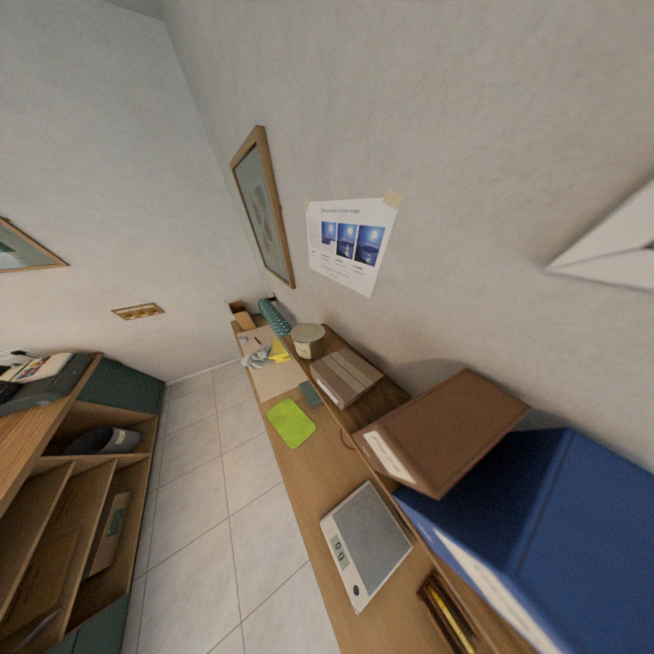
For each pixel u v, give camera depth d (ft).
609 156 0.340
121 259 3.230
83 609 2.582
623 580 0.312
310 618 2.650
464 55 0.423
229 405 5.572
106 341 4.153
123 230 2.976
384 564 1.619
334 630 1.419
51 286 3.048
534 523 0.370
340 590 1.567
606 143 0.336
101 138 2.284
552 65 0.344
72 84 1.970
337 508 1.939
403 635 1.399
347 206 0.961
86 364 3.820
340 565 1.625
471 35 0.402
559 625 0.280
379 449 0.651
